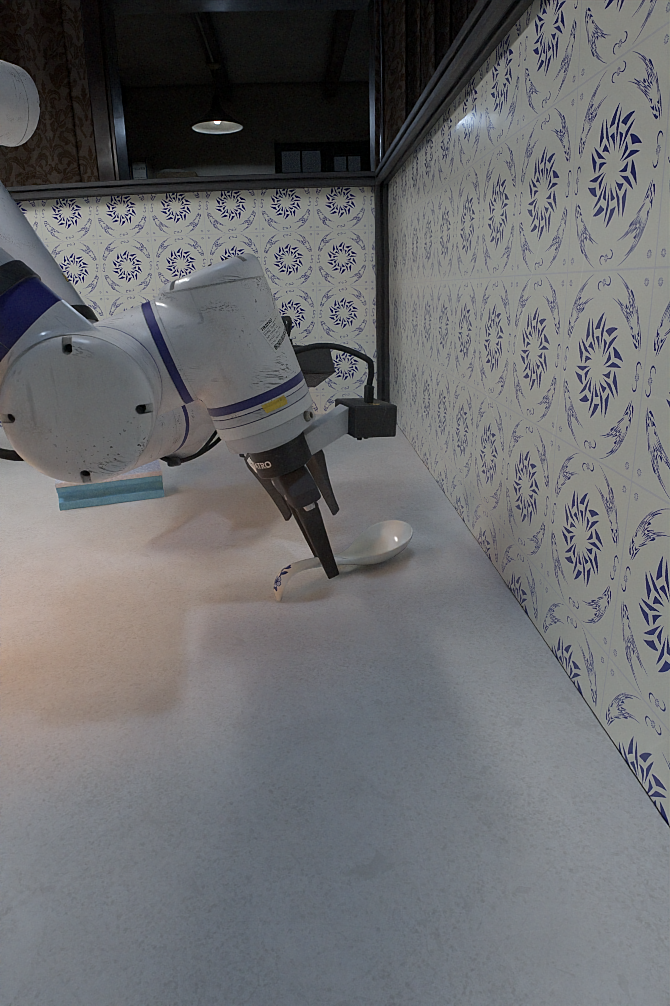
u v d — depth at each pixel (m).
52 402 0.399
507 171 0.608
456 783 0.407
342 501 0.961
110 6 1.956
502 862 0.347
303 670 0.537
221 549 0.796
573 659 0.505
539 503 0.570
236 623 0.617
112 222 1.472
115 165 2.044
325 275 1.533
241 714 0.482
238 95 4.679
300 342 1.582
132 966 0.295
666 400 0.355
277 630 0.602
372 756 0.434
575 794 0.393
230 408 0.579
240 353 0.558
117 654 0.568
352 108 4.761
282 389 0.581
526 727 0.457
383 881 0.339
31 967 0.294
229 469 1.155
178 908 0.326
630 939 0.299
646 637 0.388
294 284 1.537
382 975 0.289
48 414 0.401
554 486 0.532
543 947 0.298
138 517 0.921
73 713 0.487
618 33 0.377
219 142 4.776
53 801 0.399
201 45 3.602
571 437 0.492
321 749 0.443
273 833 0.373
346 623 0.611
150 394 0.417
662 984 0.277
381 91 1.936
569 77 0.453
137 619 0.630
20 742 0.455
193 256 1.505
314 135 4.805
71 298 0.767
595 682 0.465
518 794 0.395
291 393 0.588
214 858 0.356
